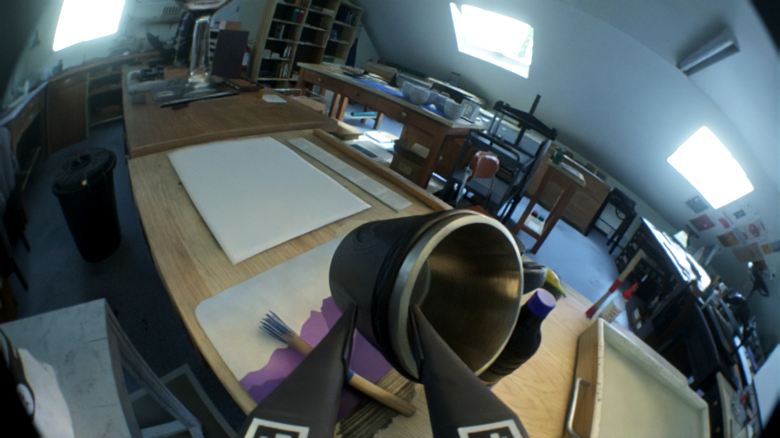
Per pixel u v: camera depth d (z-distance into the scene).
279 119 0.785
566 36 2.295
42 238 0.592
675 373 0.405
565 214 3.853
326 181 0.585
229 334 0.251
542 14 2.235
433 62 4.638
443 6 3.070
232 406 0.769
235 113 0.727
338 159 0.709
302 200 0.500
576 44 2.295
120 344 0.264
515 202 2.675
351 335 0.109
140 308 0.859
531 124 2.486
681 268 1.722
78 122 1.259
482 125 2.342
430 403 0.071
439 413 0.063
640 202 3.726
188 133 0.534
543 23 2.352
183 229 0.338
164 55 1.112
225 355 0.230
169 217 0.342
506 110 2.585
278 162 0.589
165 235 0.313
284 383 0.069
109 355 0.193
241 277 0.321
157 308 0.914
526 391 0.313
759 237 1.270
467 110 2.336
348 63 4.877
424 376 0.085
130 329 0.754
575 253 3.056
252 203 0.441
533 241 2.863
